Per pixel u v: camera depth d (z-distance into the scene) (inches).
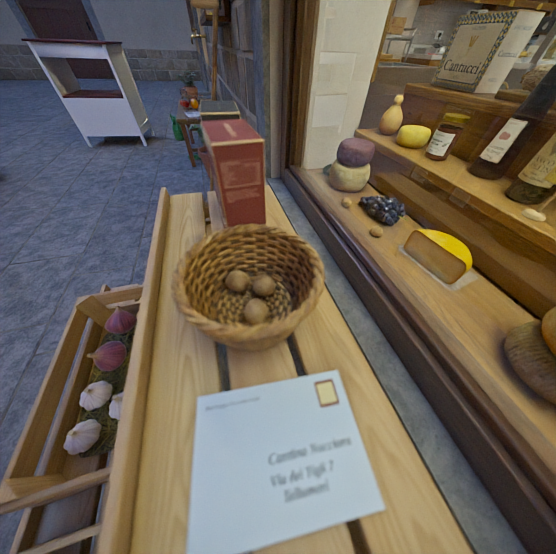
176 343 10.31
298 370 35.59
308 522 6.51
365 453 7.65
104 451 15.22
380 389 9.21
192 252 9.91
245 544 6.19
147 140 111.85
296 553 6.18
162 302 11.88
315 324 11.25
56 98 175.95
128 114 95.61
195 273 10.33
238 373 9.47
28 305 42.45
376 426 8.31
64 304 42.83
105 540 5.70
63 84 89.38
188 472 7.26
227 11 36.68
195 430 7.95
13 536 23.01
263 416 8.31
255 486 7.00
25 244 54.51
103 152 98.70
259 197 10.94
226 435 7.88
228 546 6.15
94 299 20.22
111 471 6.61
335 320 11.45
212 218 17.61
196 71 269.33
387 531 6.51
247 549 6.13
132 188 76.21
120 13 222.24
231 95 57.70
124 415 7.58
